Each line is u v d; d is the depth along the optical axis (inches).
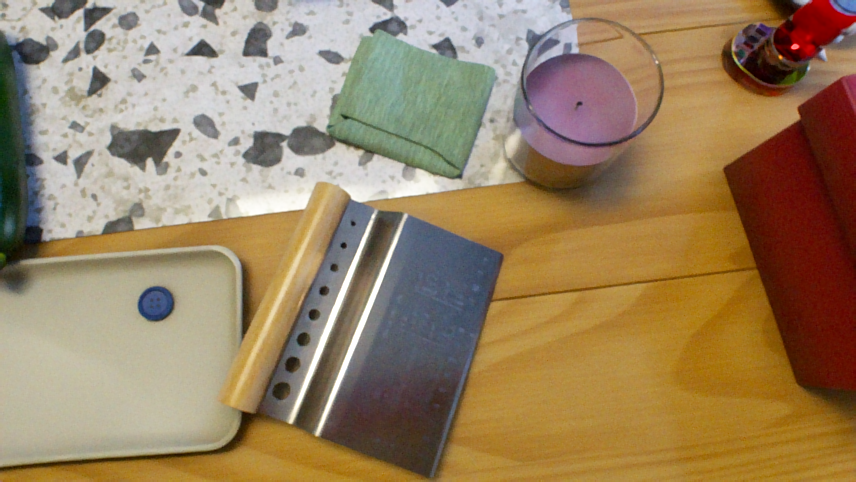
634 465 14.22
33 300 15.08
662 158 15.97
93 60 16.72
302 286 14.05
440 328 14.43
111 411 14.45
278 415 13.70
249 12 17.02
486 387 14.65
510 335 14.93
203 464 14.30
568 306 15.08
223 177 15.89
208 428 14.32
